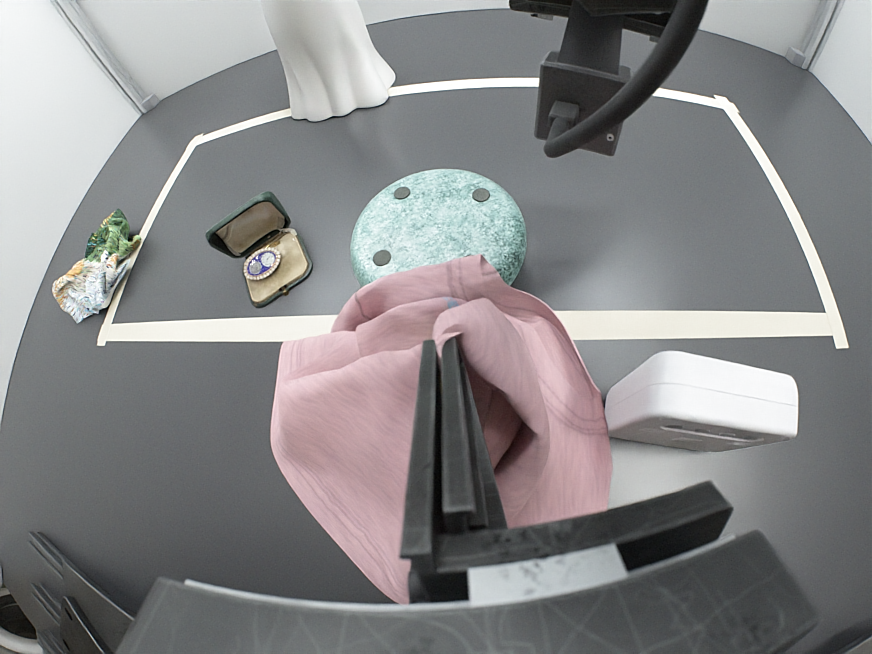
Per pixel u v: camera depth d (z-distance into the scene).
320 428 0.180
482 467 0.103
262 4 0.225
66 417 0.251
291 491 0.198
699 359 0.116
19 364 0.309
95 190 0.433
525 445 0.148
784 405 0.101
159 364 0.251
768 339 0.185
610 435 0.178
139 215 0.348
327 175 0.298
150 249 0.313
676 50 0.054
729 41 0.347
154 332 0.265
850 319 0.173
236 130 0.372
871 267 0.182
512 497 0.149
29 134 0.283
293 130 0.342
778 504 0.145
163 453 0.219
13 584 0.173
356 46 0.283
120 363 0.260
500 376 0.124
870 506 0.118
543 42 0.354
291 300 0.250
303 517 0.191
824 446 0.149
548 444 0.139
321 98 0.317
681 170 0.247
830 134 0.250
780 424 0.099
